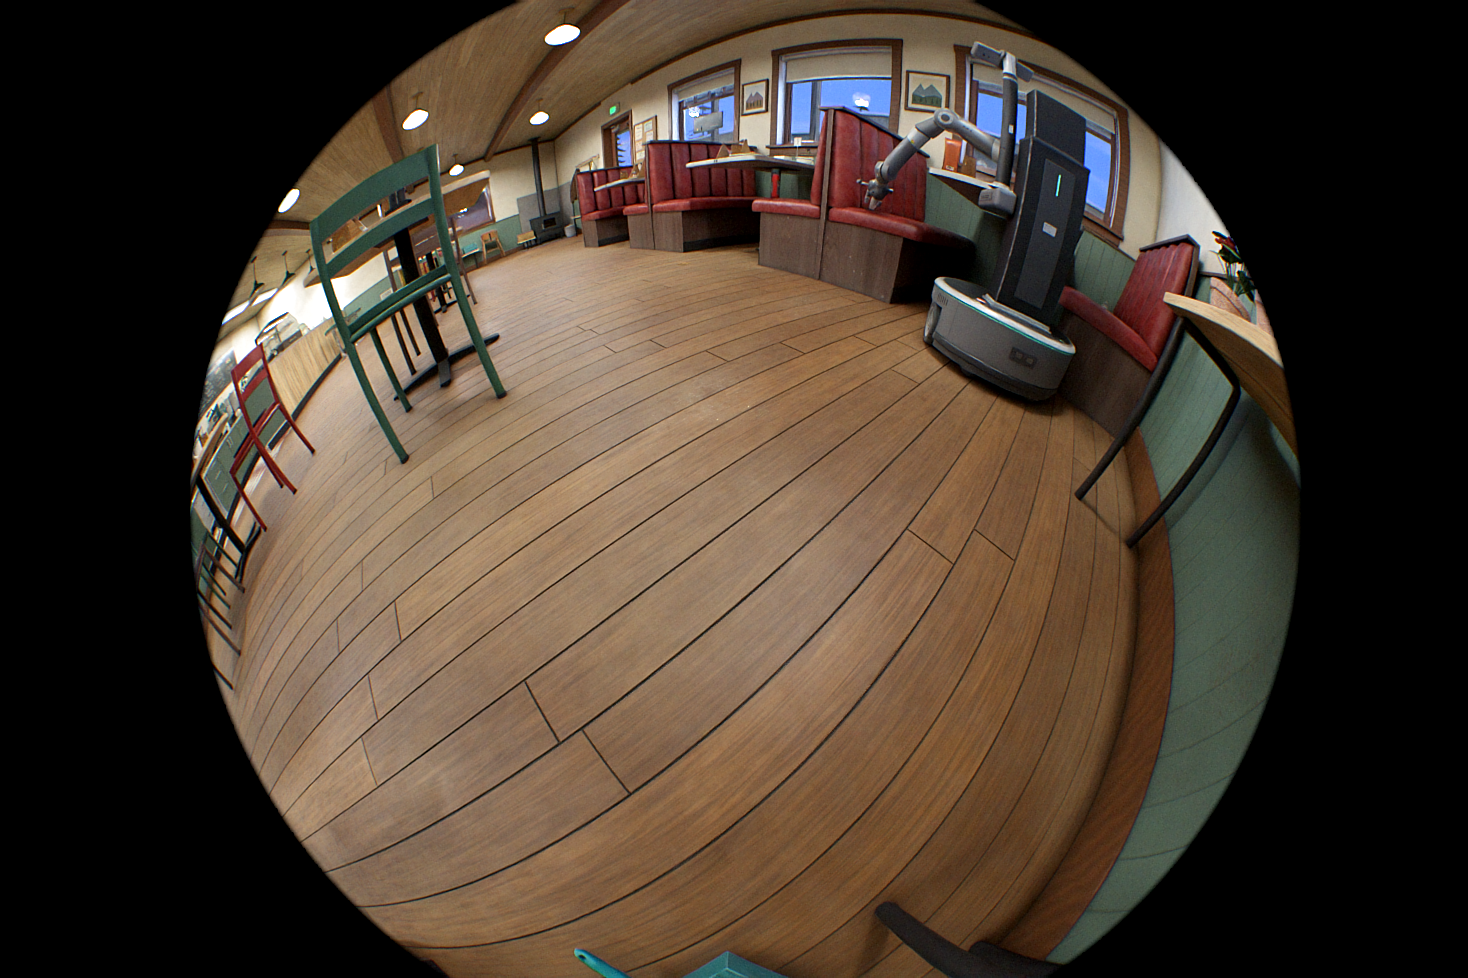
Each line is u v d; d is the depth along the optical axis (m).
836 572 0.513
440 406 0.855
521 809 0.266
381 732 0.262
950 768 0.317
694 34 0.884
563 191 4.629
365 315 0.395
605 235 2.908
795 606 0.478
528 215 4.731
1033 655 0.403
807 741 0.359
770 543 0.545
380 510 0.565
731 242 2.389
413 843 0.153
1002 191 0.512
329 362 2.185
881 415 0.776
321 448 0.805
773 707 0.388
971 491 0.627
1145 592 0.411
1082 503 0.618
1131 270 0.749
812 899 0.218
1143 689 0.265
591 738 0.348
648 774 0.327
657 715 0.377
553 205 4.955
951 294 0.839
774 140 1.929
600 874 0.227
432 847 0.167
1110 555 0.515
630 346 1.005
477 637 0.415
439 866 0.147
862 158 1.077
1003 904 0.139
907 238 1.121
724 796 0.315
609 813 0.287
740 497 0.604
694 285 1.480
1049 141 0.256
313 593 0.375
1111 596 0.449
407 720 0.297
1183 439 0.392
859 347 1.026
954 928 0.138
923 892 0.201
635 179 2.120
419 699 0.327
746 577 0.506
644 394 0.813
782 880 0.240
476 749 0.305
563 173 4.261
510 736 0.330
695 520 0.570
